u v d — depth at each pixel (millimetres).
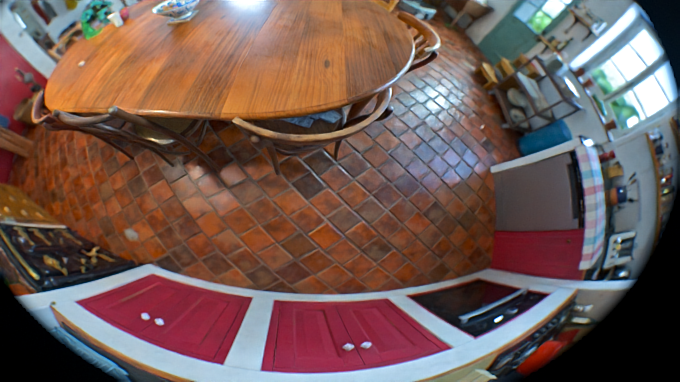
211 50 609
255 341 345
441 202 1207
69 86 478
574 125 981
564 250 463
